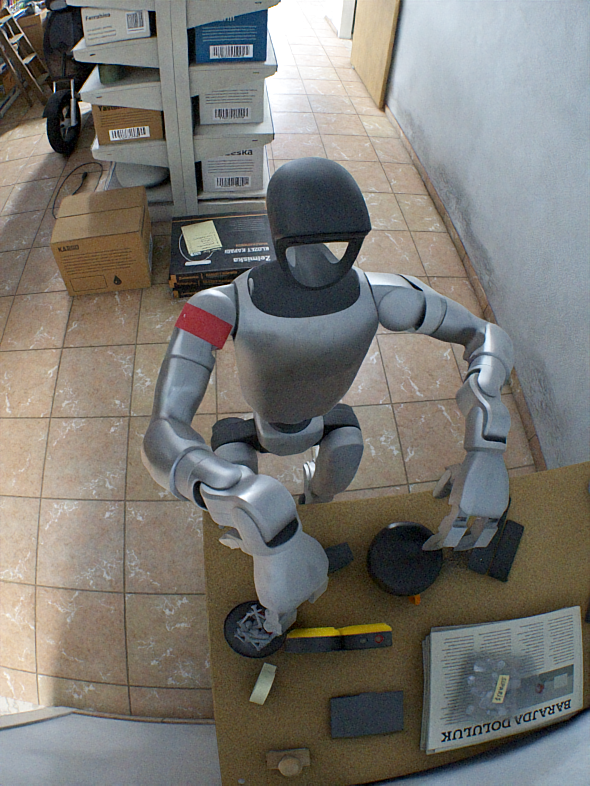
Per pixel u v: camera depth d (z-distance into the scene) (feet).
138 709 3.830
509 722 1.607
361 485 5.466
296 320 2.106
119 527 5.034
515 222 5.884
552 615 1.936
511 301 6.222
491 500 1.825
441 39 6.995
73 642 4.194
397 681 1.886
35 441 5.554
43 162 9.127
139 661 4.165
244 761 1.625
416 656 1.961
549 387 5.356
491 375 2.057
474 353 2.259
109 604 4.508
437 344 6.671
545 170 4.960
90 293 6.948
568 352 4.928
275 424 3.053
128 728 3.199
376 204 8.421
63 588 4.551
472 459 1.885
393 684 1.877
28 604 4.371
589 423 4.513
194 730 3.337
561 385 5.089
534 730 1.630
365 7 10.333
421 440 5.815
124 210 6.384
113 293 6.972
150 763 2.111
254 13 5.183
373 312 2.192
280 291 2.096
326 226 1.592
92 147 6.626
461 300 7.181
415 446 5.767
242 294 2.141
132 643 4.277
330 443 3.296
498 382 2.055
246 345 2.165
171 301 6.914
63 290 6.987
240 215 7.281
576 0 3.324
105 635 4.294
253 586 2.172
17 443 5.514
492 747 1.607
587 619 1.965
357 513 2.408
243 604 1.966
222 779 1.556
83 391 6.008
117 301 6.886
